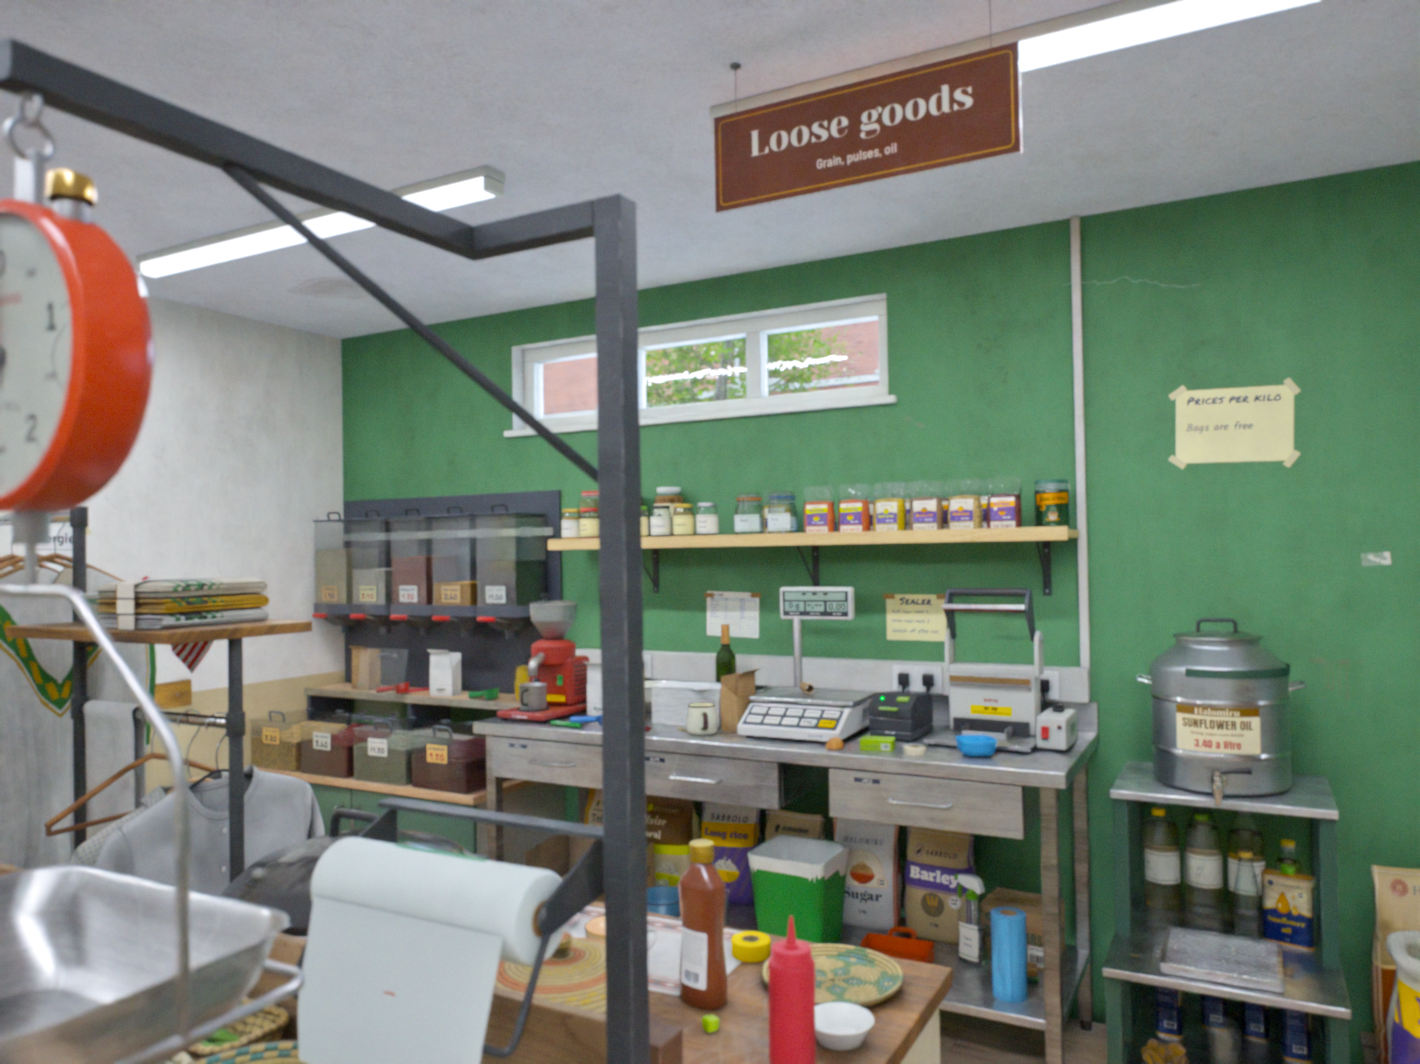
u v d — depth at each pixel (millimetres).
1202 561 2876
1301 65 2100
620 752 972
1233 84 2182
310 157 2494
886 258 3335
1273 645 2789
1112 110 2303
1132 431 2967
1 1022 713
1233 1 1754
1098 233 3017
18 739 2040
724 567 3618
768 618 3533
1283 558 2779
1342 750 2710
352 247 3225
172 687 3799
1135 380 2964
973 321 3195
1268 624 2796
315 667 4405
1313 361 2748
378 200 950
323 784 3854
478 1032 893
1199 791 2549
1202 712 2540
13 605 2044
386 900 981
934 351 3255
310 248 3228
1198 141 2489
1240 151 2557
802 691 3174
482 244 1060
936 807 2580
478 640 4149
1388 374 2666
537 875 941
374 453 4467
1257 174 2720
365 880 1001
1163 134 2443
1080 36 1875
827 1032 1228
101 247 652
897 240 3250
